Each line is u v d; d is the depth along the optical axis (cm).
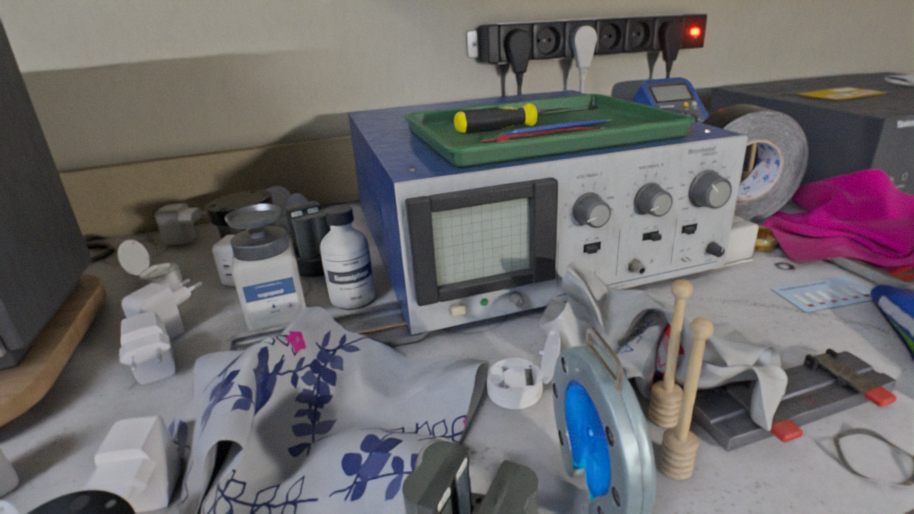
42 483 32.9
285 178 76.3
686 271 51.3
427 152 46.5
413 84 78.5
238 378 31.2
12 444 36.2
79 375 43.4
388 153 46.9
